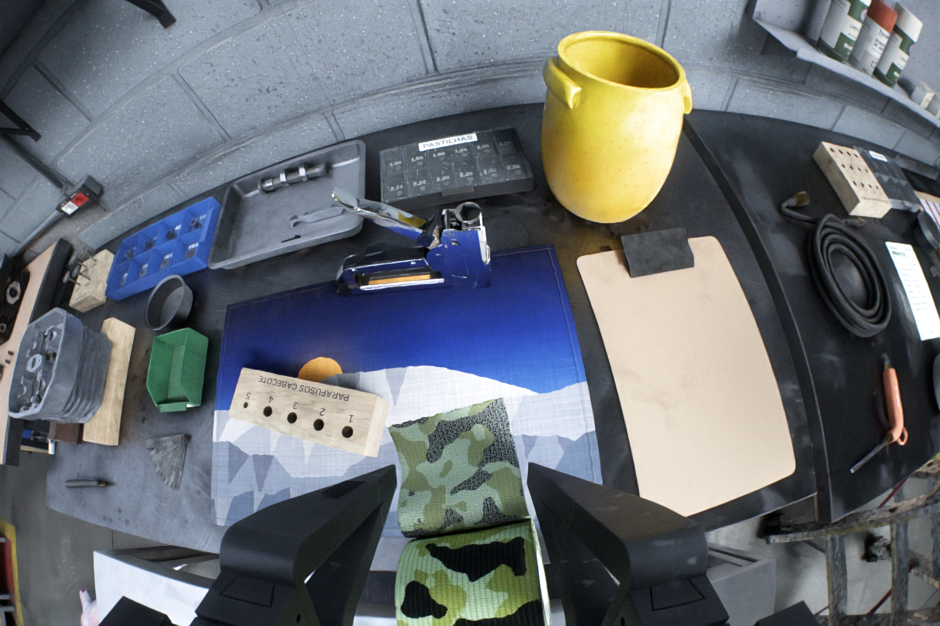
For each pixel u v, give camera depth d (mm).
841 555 510
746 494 285
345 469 416
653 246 386
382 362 446
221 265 533
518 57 453
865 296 288
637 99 247
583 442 359
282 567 66
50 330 454
